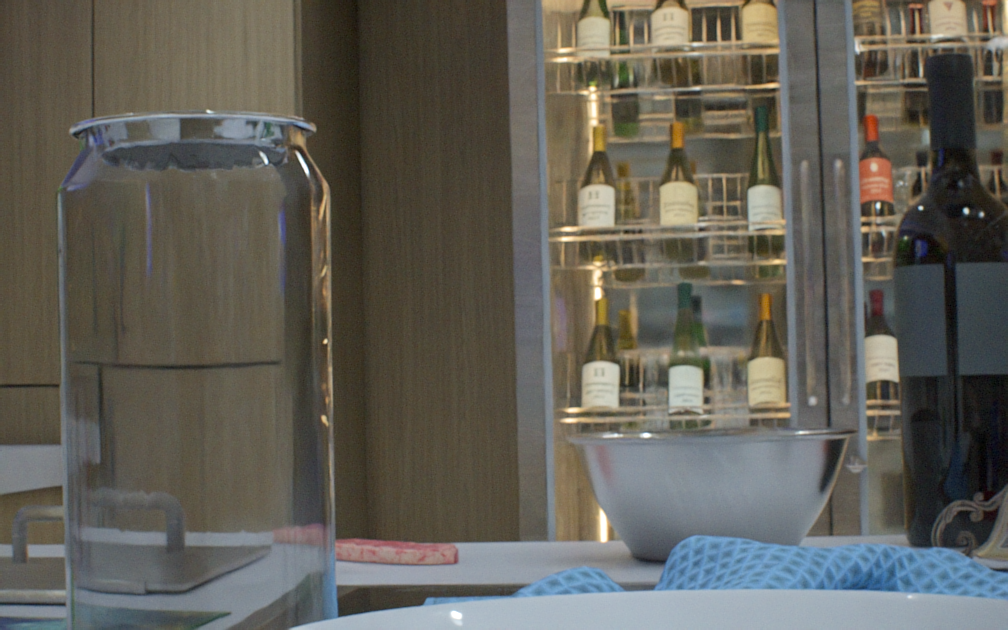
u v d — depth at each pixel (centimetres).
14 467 365.8
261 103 395.8
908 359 120.0
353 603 94.9
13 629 87.3
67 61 402.1
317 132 410.0
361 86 454.4
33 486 375.2
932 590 84.5
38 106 402.7
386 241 452.3
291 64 395.1
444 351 449.6
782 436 110.3
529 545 130.2
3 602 98.5
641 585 100.1
